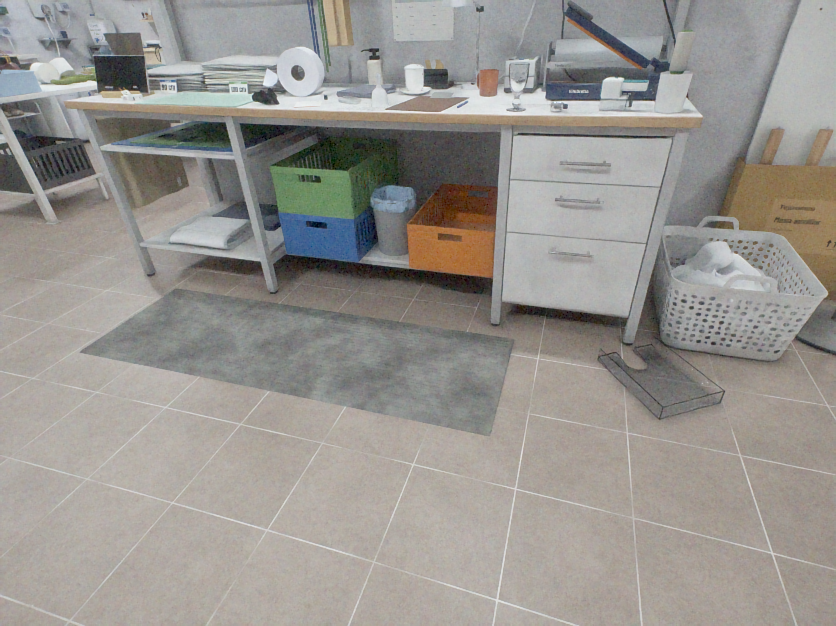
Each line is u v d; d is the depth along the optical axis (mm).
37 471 1536
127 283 2598
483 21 2176
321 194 2143
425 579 1197
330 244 2274
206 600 1177
